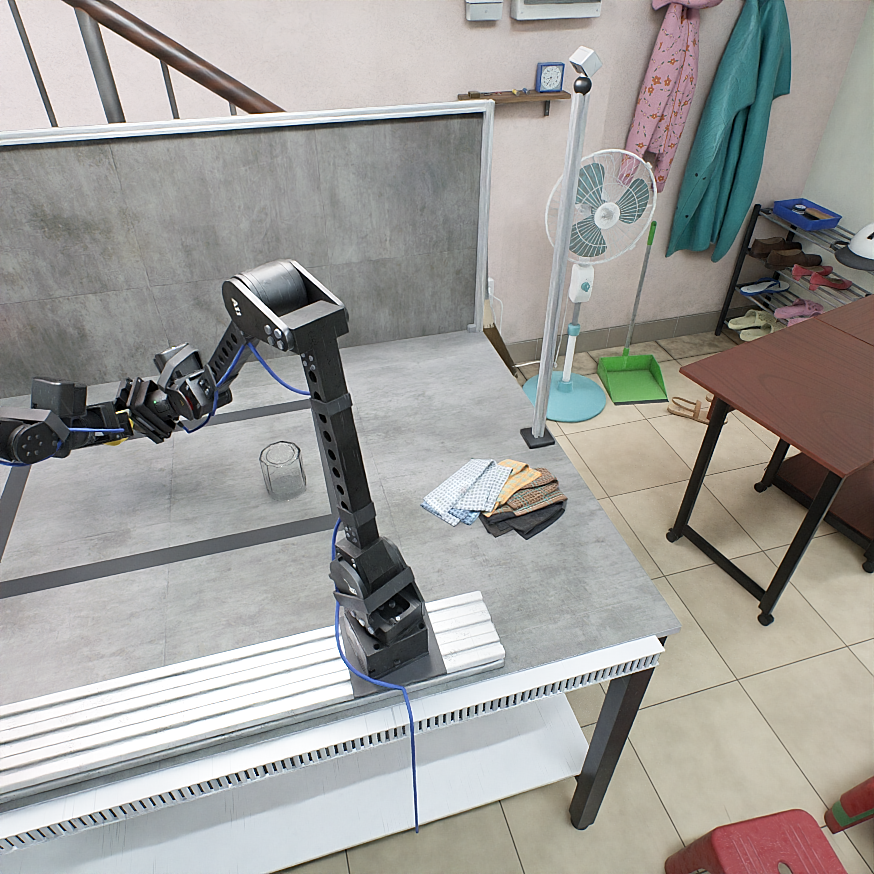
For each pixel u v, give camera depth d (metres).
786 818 1.392
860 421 1.664
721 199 2.862
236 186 1.399
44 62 1.999
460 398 1.544
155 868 1.334
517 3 2.208
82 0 1.286
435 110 1.404
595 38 2.417
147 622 1.057
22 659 1.005
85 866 1.337
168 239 1.426
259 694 0.918
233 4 2.045
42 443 0.965
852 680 1.917
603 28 2.404
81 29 1.323
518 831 1.601
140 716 0.893
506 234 2.809
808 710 1.844
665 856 1.559
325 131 1.382
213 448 1.399
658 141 2.639
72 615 1.068
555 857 1.557
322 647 0.977
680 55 2.423
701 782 1.691
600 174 2.311
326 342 0.707
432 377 1.613
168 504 1.267
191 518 1.238
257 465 1.357
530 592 1.105
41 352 1.499
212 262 1.484
